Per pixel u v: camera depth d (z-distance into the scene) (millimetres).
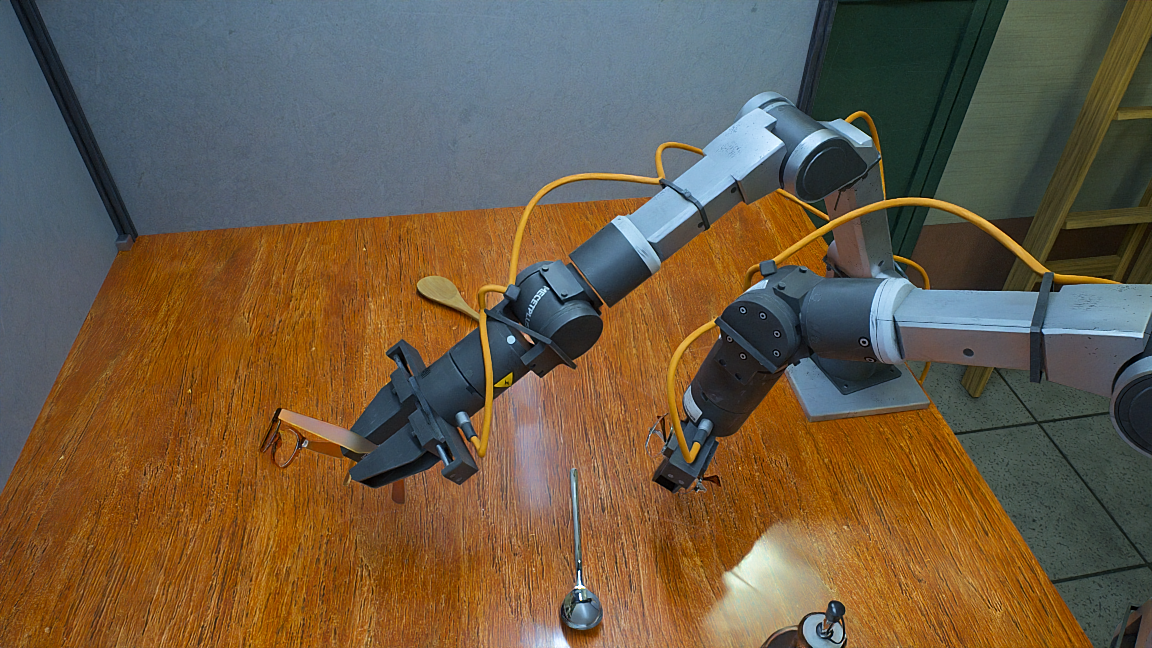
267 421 871
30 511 773
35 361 875
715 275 1089
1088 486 1719
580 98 1105
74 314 972
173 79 993
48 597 703
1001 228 1806
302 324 997
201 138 1054
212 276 1069
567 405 898
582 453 845
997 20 1431
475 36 1019
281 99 1035
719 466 834
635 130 1155
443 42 1018
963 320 447
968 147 1626
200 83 1002
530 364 613
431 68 1040
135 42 953
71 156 997
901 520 785
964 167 1662
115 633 679
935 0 1398
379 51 1013
